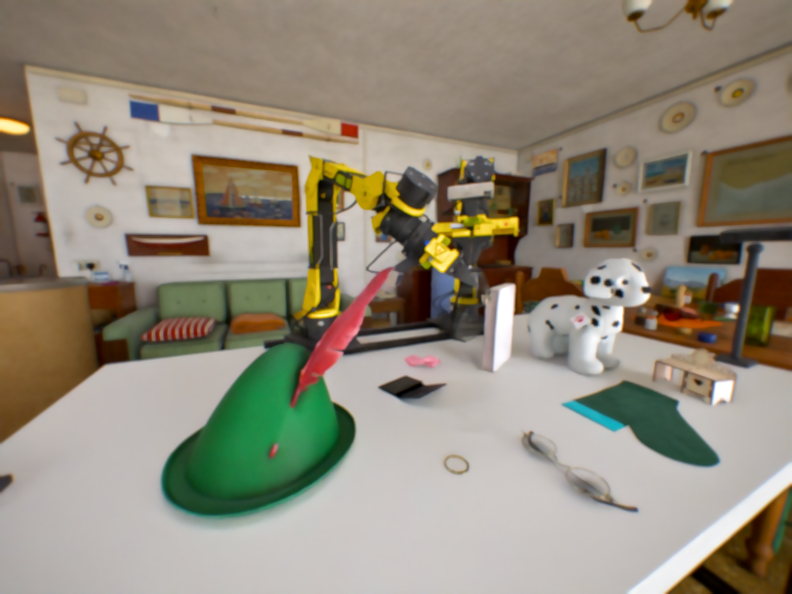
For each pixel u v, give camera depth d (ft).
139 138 8.175
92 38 6.279
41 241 14.380
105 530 0.948
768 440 1.400
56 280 5.587
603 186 10.067
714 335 3.523
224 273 9.434
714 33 6.105
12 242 13.869
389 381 2.018
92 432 1.453
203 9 5.513
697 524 0.972
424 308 10.796
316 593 0.775
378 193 1.661
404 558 0.864
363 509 1.026
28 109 9.491
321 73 7.518
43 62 7.092
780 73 6.553
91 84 7.659
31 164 13.892
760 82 6.820
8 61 7.056
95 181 7.943
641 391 1.840
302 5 5.419
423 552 0.881
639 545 0.903
